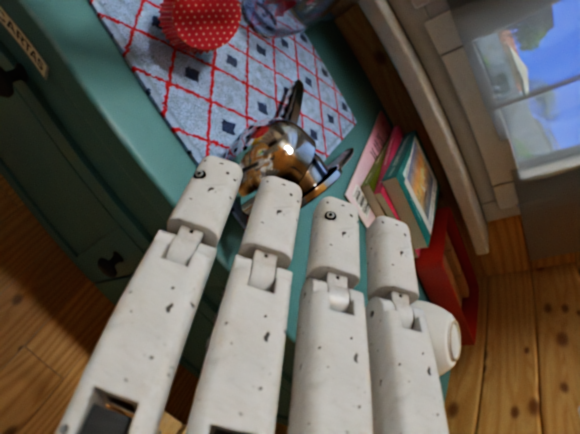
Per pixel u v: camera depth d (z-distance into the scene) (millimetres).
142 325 52
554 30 318
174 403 759
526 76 326
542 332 537
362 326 69
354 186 414
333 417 51
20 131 341
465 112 493
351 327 68
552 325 532
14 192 578
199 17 202
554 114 398
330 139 394
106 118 192
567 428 390
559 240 481
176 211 76
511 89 341
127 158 208
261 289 72
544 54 321
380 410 61
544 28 323
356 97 499
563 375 448
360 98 511
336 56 483
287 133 208
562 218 463
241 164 207
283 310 65
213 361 52
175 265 64
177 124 230
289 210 88
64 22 172
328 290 76
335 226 90
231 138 269
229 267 245
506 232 651
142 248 343
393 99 591
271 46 345
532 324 567
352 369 60
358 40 544
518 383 493
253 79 308
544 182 486
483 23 363
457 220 697
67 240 544
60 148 289
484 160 528
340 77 473
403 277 85
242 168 207
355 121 463
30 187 471
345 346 63
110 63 198
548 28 321
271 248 77
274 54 346
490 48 373
